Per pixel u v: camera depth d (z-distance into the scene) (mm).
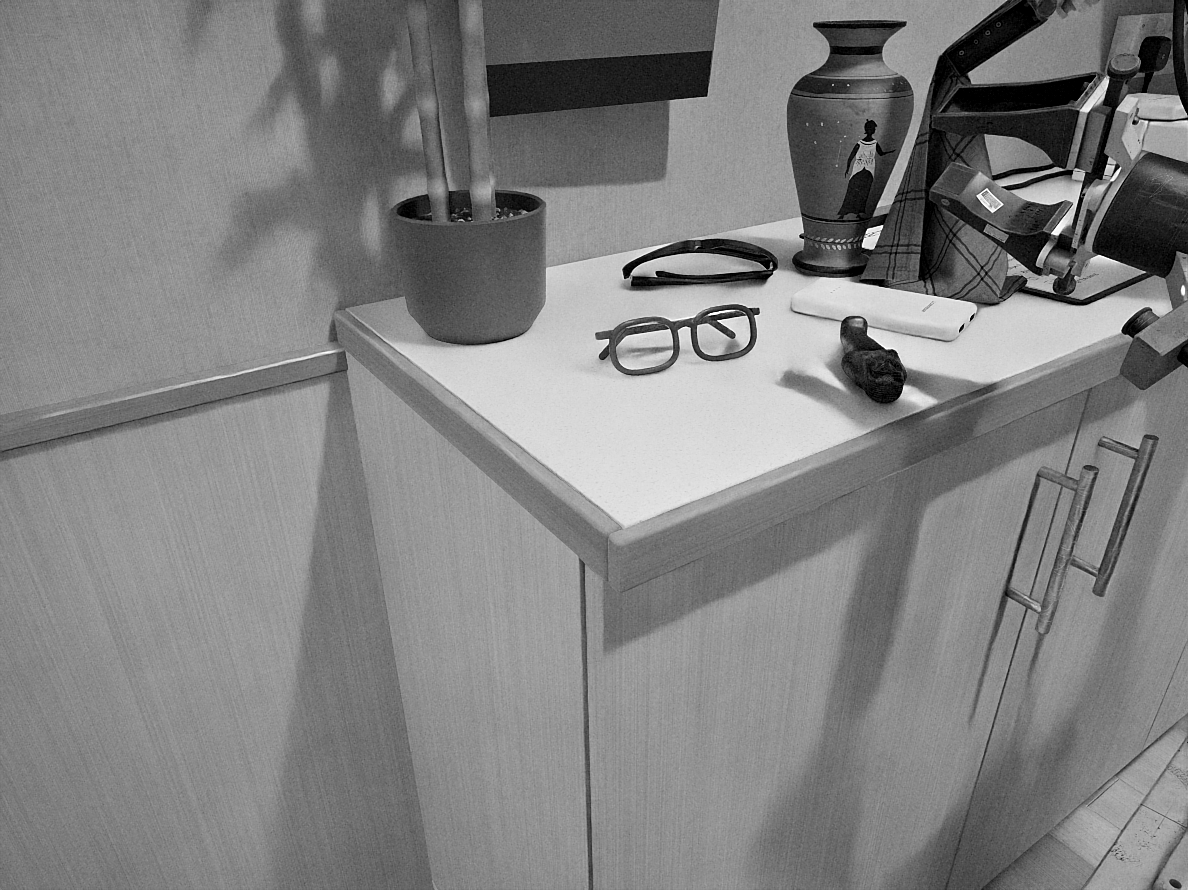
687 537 461
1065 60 1229
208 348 722
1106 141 430
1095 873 728
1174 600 1086
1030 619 838
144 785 833
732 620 551
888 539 622
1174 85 1422
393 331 714
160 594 765
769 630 580
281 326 749
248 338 737
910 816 867
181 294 693
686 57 806
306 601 853
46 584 706
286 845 966
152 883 884
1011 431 662
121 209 646
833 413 560
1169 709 1298
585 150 849
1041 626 753
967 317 682
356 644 909
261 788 914
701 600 524
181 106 642
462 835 910
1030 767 1025
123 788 821
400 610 863
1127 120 414
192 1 620
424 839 1092
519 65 725
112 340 678
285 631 853
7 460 654
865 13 982
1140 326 424
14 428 643
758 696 607
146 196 652
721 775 621
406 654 895
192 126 651
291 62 671
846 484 527
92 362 676
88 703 768
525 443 531
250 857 943
